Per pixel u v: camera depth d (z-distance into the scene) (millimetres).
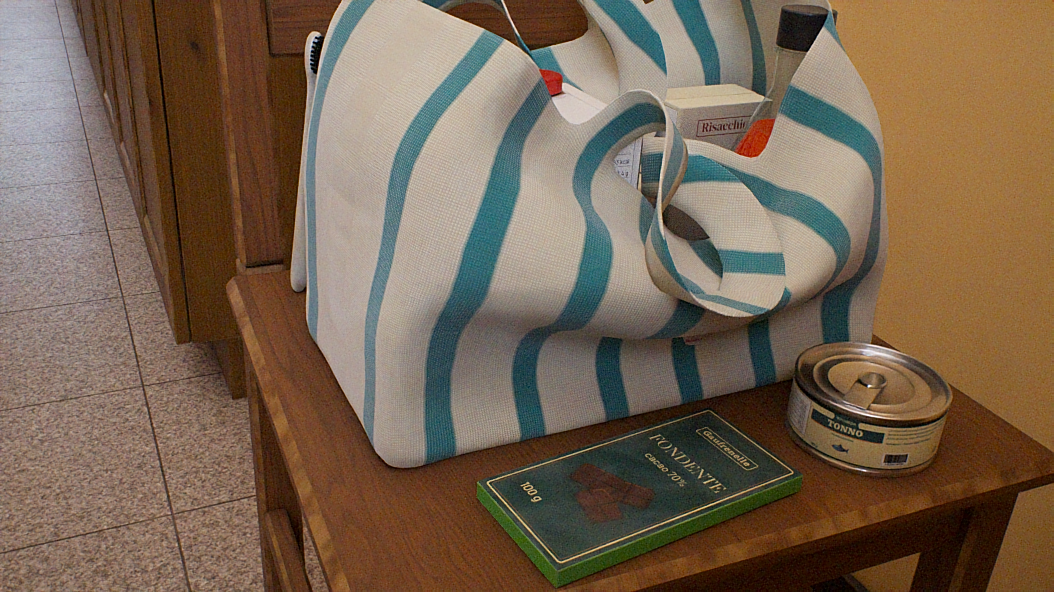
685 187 554
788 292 505
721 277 542
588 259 470
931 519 578
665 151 459
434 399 513
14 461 1235
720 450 527
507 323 498
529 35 765
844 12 908
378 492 497
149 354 1490
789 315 618
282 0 684
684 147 496
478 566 452
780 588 547
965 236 821
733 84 690
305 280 693
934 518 579
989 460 551
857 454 528
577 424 557
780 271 515
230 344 1349
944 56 814
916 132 852
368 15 543
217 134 1222
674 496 489
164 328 1566
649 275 481
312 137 570
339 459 521
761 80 690
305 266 686
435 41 497
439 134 460
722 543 475
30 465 1229
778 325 616
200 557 1095
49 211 1982
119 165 2252
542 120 494
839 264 527
